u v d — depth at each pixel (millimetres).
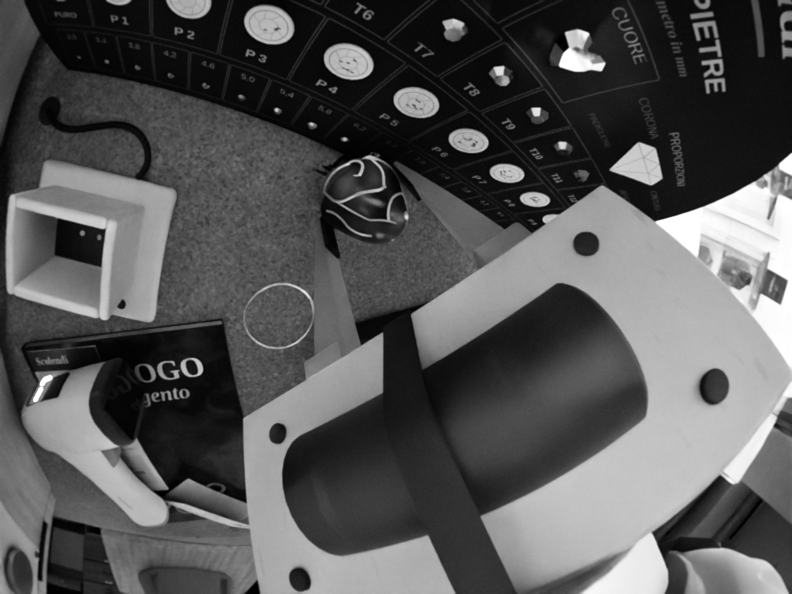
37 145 68
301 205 168
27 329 95
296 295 191
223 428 193
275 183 155
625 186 116
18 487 61
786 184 632
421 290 240
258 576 50
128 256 106
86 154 91
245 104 120
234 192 146
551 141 108
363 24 70
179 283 149
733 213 1242
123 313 127
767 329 939
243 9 61
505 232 84
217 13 60
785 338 770
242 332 182
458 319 64
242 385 197
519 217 200
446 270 244
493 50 70
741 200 1198
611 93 67
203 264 153
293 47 82
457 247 240
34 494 78
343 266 199
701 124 54
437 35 70
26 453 84
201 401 176
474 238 92
